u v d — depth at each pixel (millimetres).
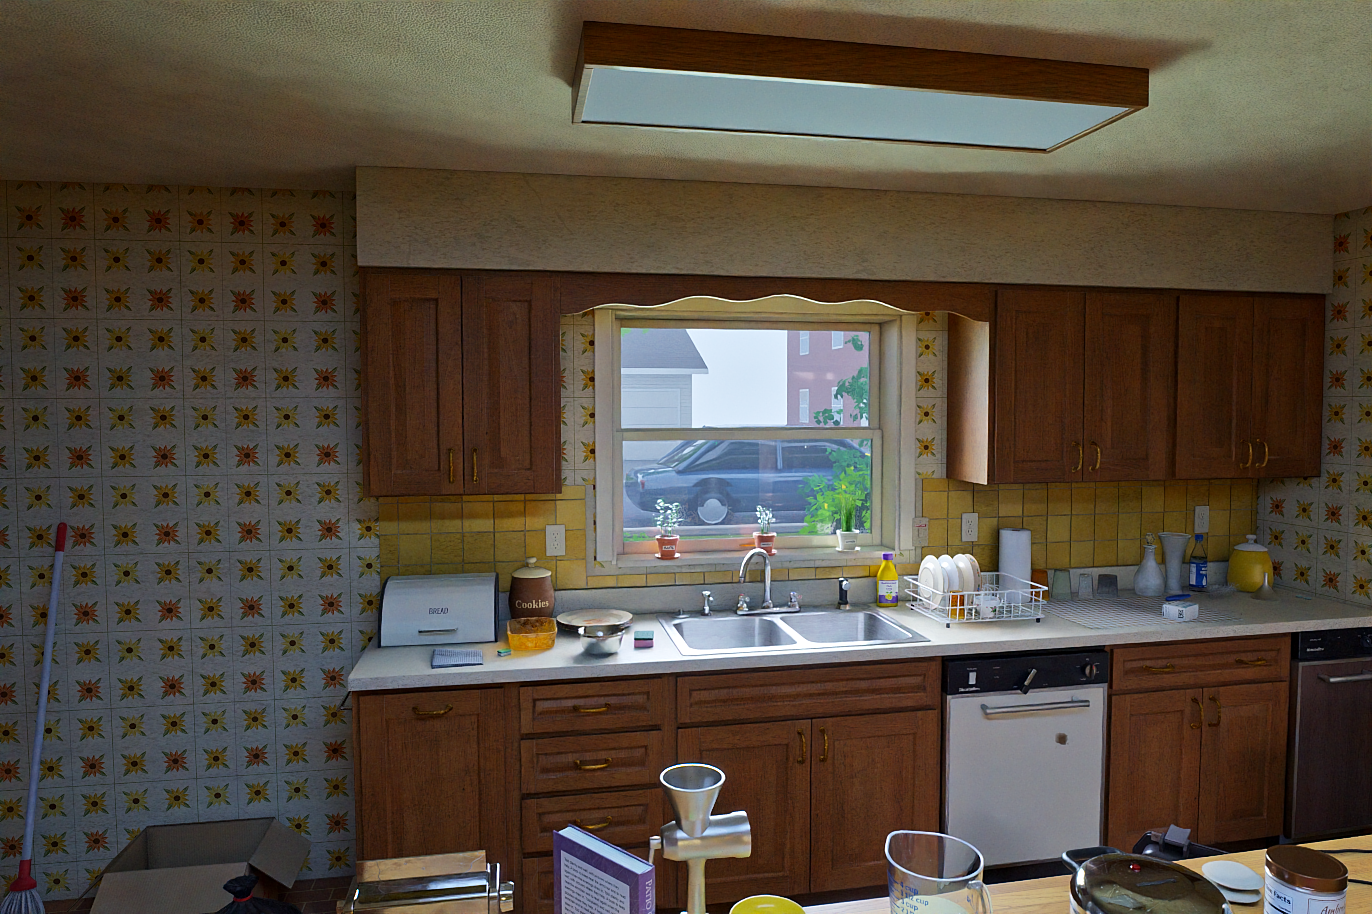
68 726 2933
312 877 3107
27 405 2866
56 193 2853
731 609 3334
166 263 2927
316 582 3065
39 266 2854
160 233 2919
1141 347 3269
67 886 2953
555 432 2888
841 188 3001
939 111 1996
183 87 2031
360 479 3077
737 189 2933
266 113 2219
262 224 2978
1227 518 3749
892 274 3050
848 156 2632
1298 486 3573
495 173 2782
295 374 3021
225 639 3016
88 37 1747
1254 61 1888
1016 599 3418
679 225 2901
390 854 2570
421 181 2741
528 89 2069
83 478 2908
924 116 2034
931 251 3074
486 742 2605
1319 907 1148
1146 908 1149
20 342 2853
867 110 1988
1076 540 3613
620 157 2639
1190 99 2129
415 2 1617
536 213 2812
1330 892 1145
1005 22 1707
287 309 3006
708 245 2923
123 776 2973
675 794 1210
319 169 2747
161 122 2278
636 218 2873
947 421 3480
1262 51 1834
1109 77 1915
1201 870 1431
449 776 2590
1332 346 3412
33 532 2886
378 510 3094
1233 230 3303
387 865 1123
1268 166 2719
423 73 1964
